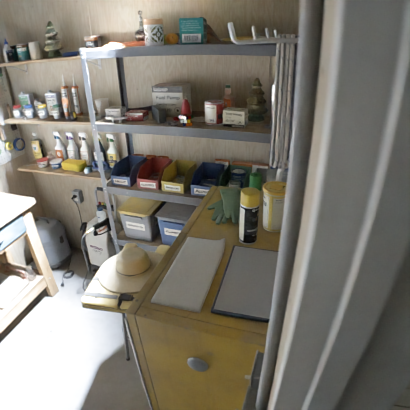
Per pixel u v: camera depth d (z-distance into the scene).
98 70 2.116
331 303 0.193
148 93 2.098
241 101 1.944
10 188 2.587
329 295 0.190
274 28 1.674
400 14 0.110
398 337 0.191
